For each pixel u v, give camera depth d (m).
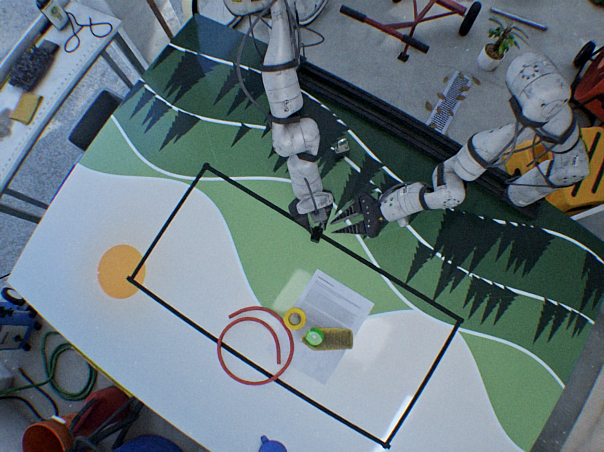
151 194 1.216
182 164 1.231
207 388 1.097
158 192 1.216
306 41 2.310
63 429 1.634
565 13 2.321
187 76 1.295
